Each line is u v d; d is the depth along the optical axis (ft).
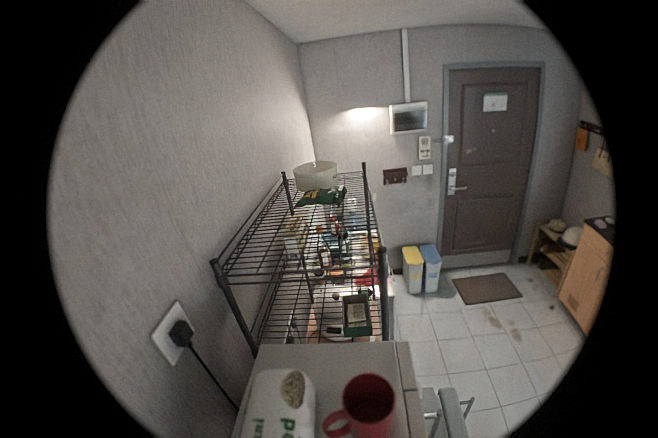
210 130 2.041
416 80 6.283
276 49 4.225
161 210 1.434
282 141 4.167
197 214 1.787
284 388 1.183
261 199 3.034
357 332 2.187
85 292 0.900
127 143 1.206
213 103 2.107
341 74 6.349
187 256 1.632
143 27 1.269
